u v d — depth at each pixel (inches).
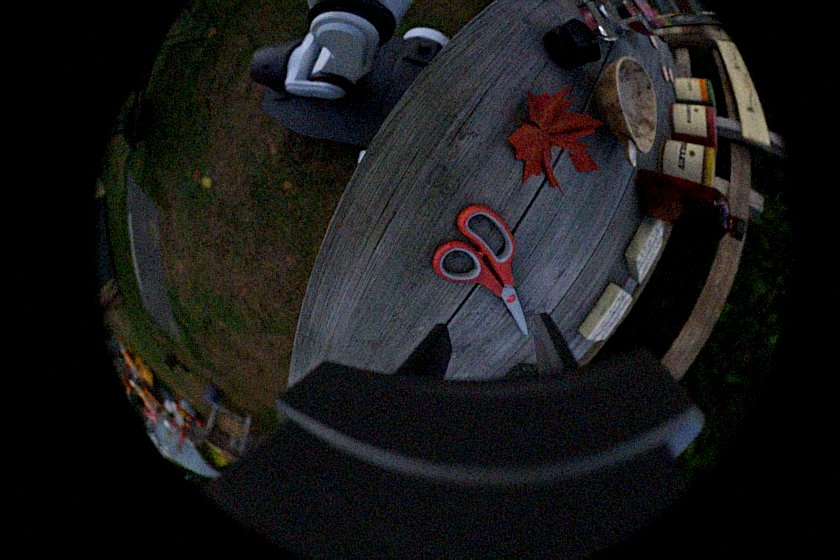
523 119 6.13
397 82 21.02
